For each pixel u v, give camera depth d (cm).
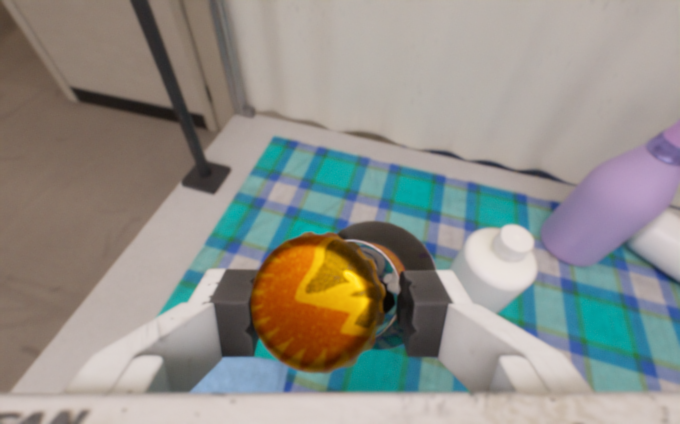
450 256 49.5
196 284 45.1
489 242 33.7
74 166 174.0
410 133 61.7
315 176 58.3
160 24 152.2
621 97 47.8
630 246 49.6
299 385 38.1
